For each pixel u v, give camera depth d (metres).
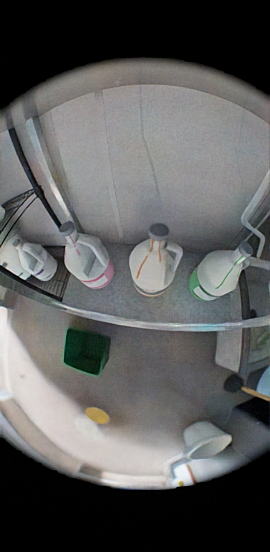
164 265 0.324
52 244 0.711
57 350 0.563
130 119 0.137
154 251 0.303
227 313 0.466
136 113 0.120
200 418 0.363
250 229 0.343
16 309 0.643
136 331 0.645
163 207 0.412
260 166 0.159
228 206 0.340
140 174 0.301
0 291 0.514
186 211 0.411
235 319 0.489
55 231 0.581
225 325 0.337
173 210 0.418
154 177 0.306
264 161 0.136
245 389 0.323
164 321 0.461
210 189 0.304
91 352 0.579
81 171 0.283
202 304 0.487
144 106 0.099
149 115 0.125
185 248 0.620
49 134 0.125
